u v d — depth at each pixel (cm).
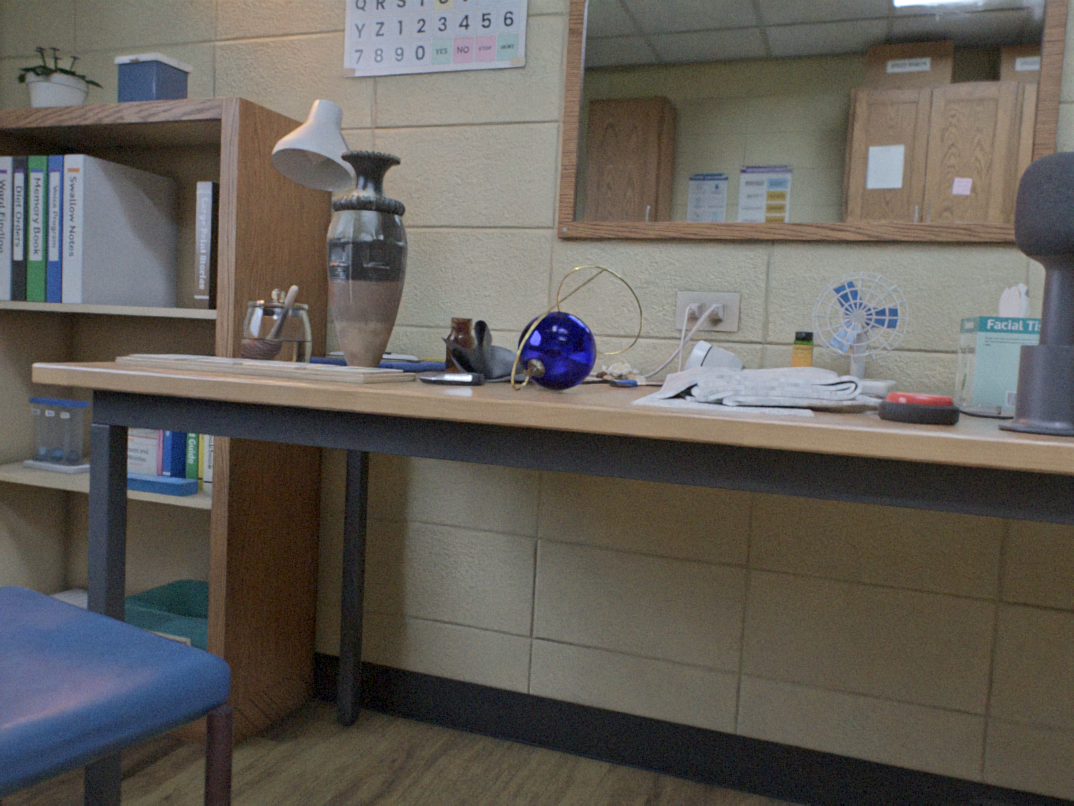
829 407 96.2
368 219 119.3
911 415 85.2
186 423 110.2
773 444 81.2
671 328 161.7
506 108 170.7
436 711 181.6
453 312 176.5
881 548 151.2
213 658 92.5
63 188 174.4
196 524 199.8
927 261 146.7
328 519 188.8
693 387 100.4
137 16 199.8
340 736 174.0
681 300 160.4
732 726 161.4
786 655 157.5
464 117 173.7
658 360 162.8
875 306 149.7
